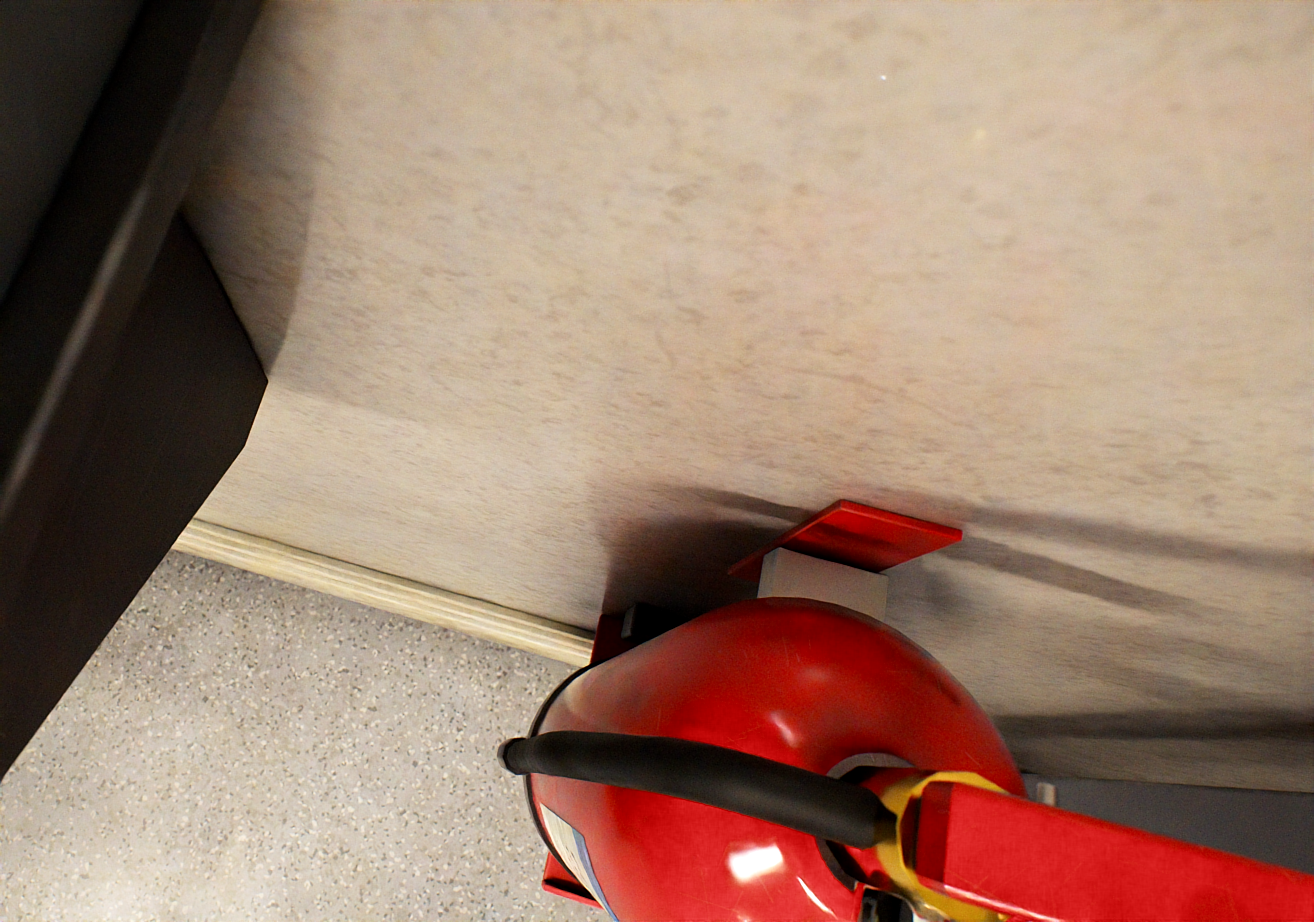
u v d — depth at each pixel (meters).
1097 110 0.139
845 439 0.274
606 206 0.198
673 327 0.240
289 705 0.881
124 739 0.876
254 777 0.861
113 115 0.131
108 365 0.129
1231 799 0.410
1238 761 0.537
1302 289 0.162
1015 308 0.190
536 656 0.890
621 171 0.185
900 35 0.136
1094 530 0.285
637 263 0.216
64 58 0.118
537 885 0.823
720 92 0.157
